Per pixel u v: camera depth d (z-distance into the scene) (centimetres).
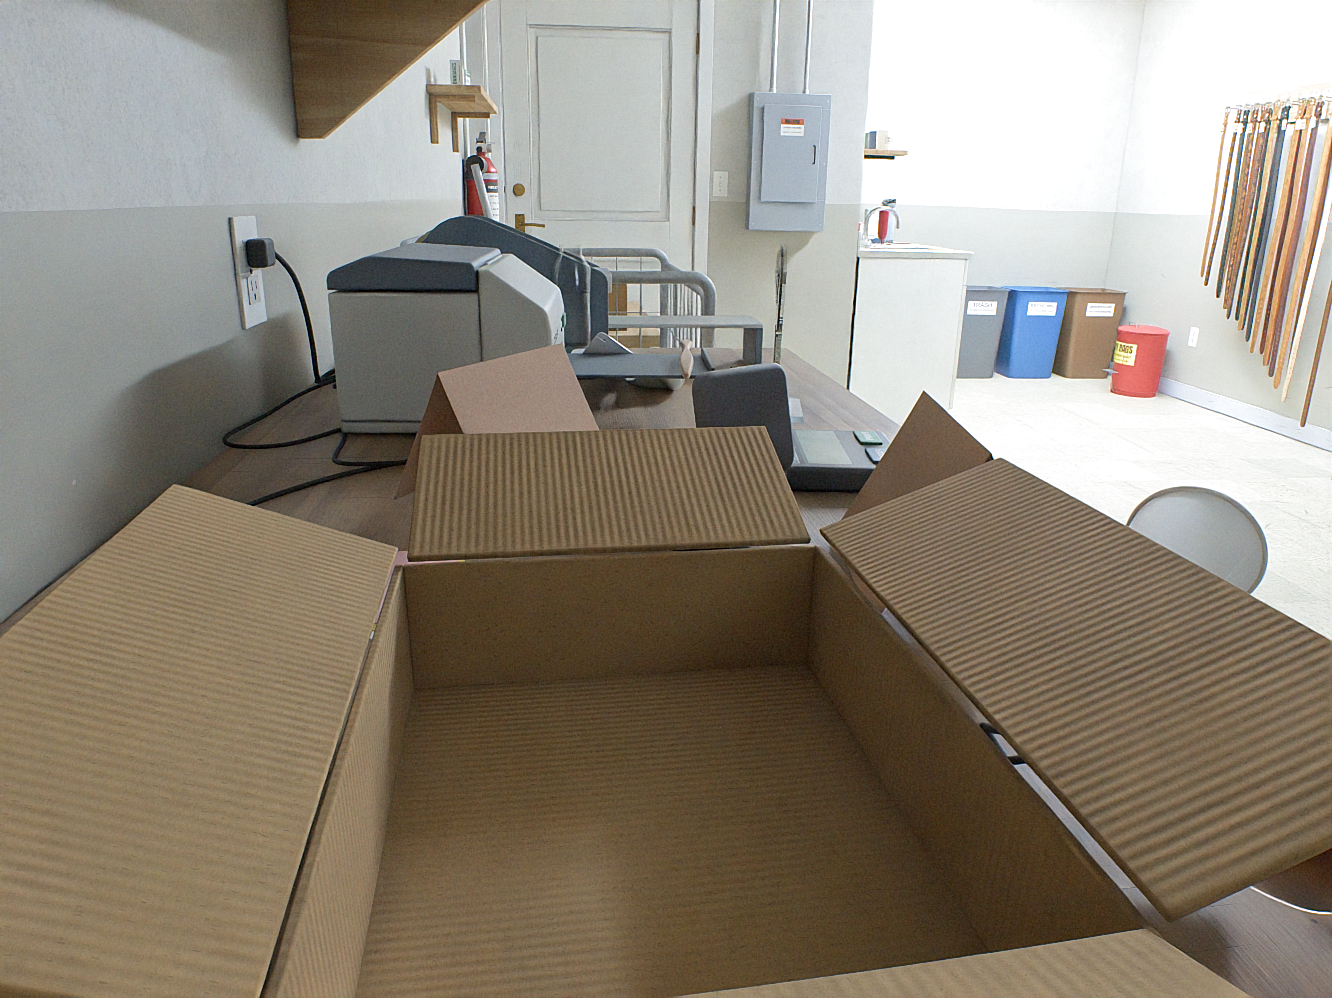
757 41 405.8
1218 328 515.3
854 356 459.8
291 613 31.3
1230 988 17.0
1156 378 550.4
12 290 52.8
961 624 32.2
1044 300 586.4
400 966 26.7
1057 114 585.7
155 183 72.4
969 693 28.8
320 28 108.2
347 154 139.2
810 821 33.6
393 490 71.7
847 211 435.3
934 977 18.3
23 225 53.9
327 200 127.1
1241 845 20.5
